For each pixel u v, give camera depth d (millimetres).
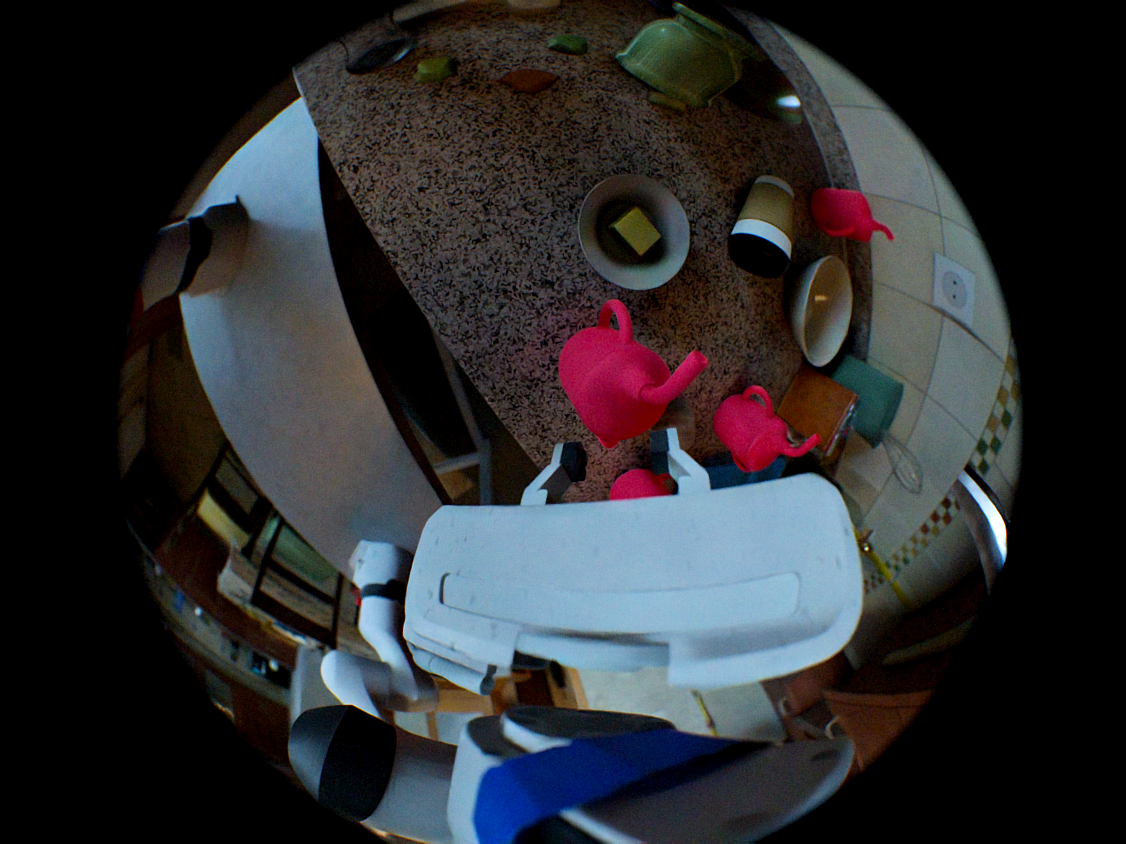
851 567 51
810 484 82
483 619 90
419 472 469
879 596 348
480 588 103
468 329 213
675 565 85
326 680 215
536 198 168
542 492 138
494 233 177
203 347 183
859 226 138
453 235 169
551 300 217
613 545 98
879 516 367
